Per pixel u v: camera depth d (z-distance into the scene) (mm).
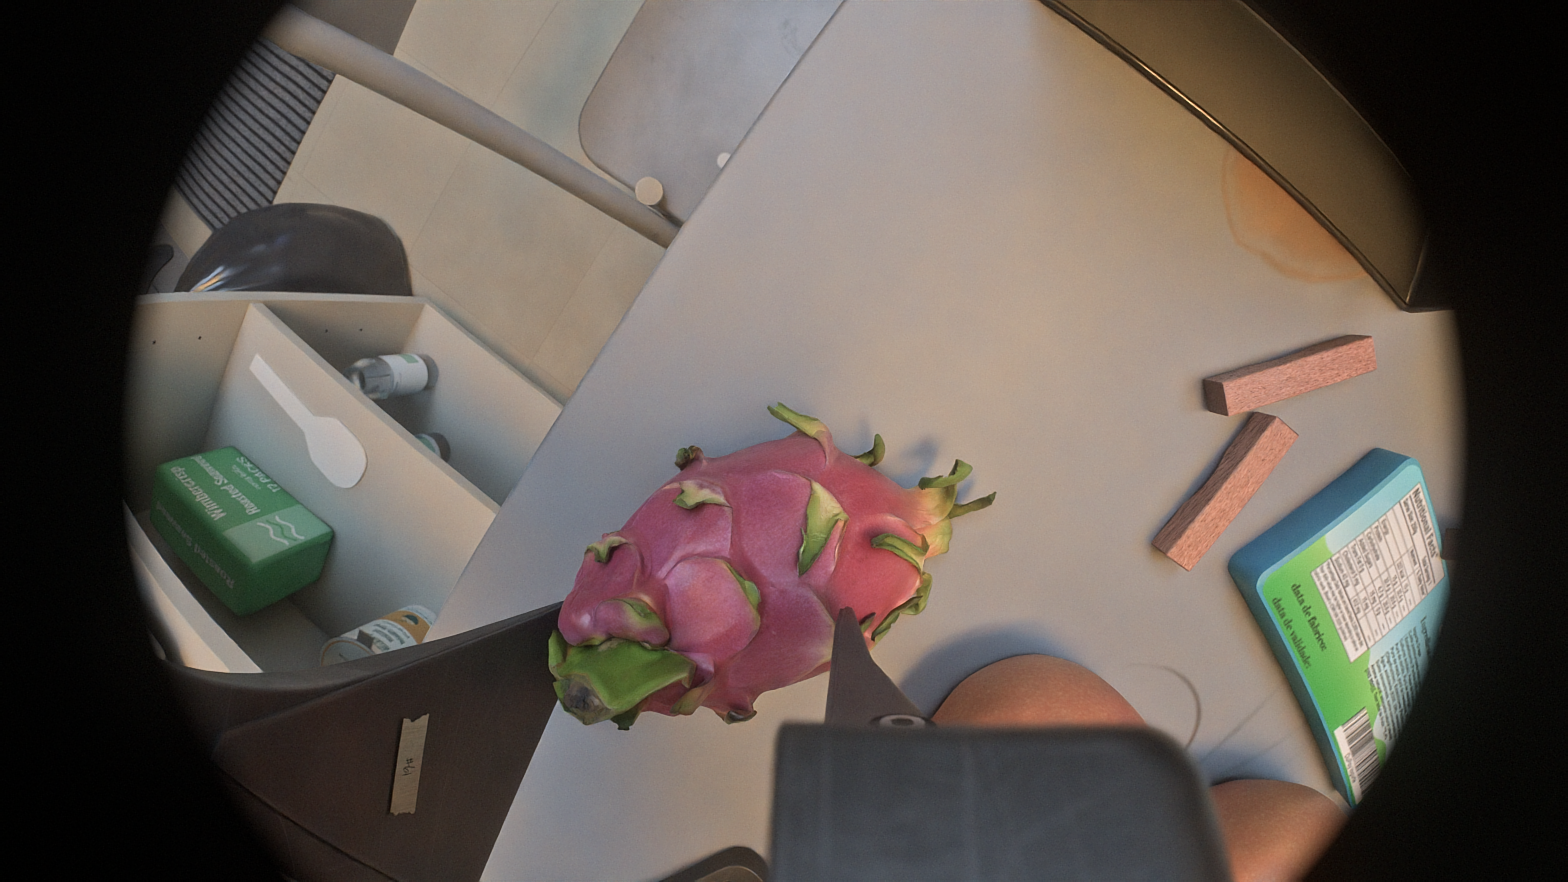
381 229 922
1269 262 182
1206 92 171
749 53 447
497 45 894
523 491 227
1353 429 188
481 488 952
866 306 200
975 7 177
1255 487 184
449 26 894
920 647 222
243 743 62
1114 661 215
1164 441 197
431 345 913
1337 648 186
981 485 207
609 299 957
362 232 875
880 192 192
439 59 907
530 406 914
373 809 82
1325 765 214
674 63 454
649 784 248
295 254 767
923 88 184
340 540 637
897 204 192
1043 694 175
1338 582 182
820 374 206
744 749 239
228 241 714
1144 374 194
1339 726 191
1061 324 194
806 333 204
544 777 254
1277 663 208
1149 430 197
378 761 84
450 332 906
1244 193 178
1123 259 188
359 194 968
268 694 68
